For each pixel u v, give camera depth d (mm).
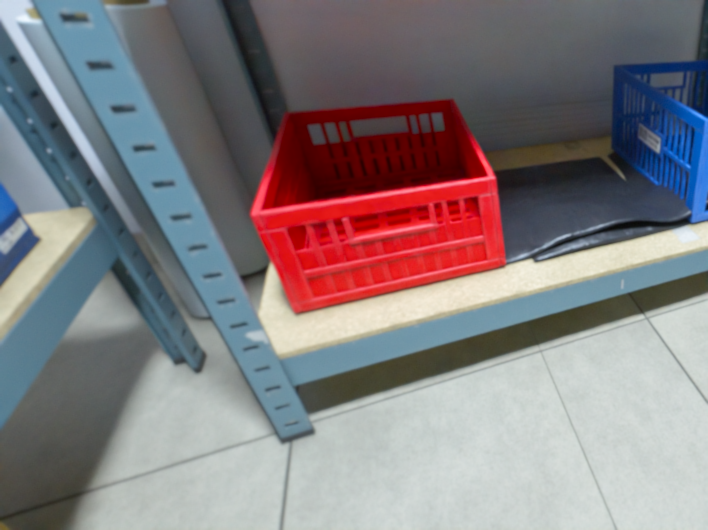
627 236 892
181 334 743
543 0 1092
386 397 759
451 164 1061
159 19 745
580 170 1133
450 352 845
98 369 769
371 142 965
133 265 661
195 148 832
